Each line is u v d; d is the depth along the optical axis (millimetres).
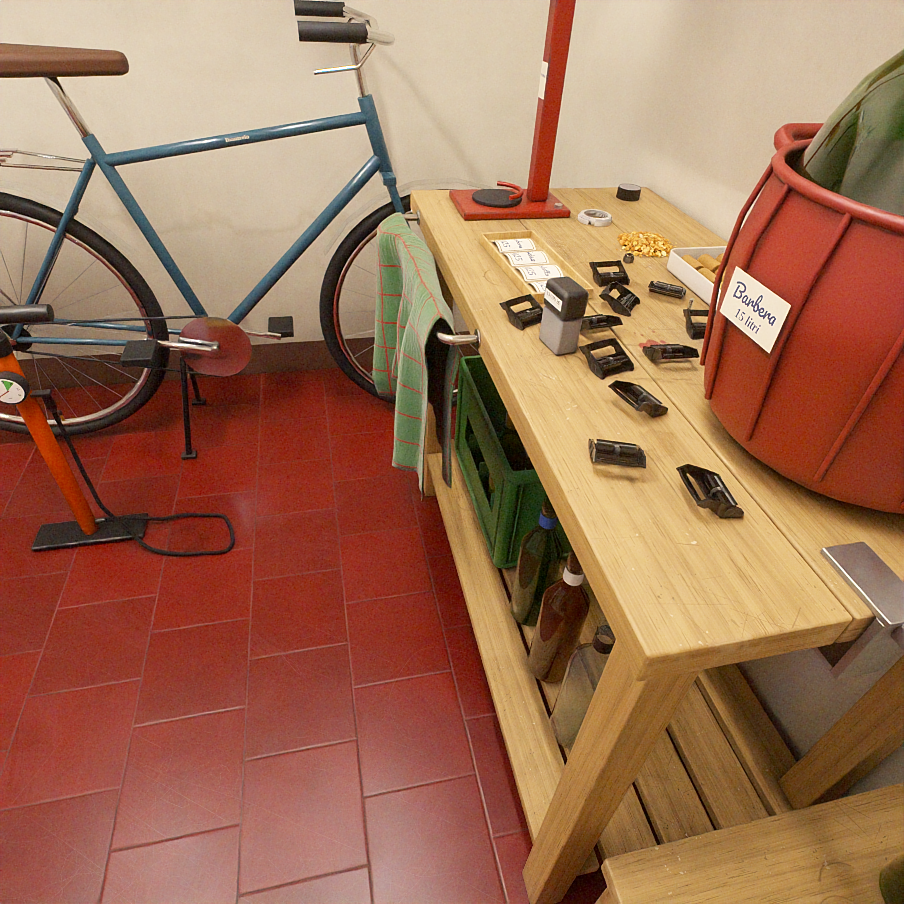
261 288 1509
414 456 976
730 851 681
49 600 1279
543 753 939
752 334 470
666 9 1112
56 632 1222
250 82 1466
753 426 505
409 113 1585
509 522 1116
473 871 941
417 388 890
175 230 1646
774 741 973
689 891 650
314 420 1806
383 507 1541
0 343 1079
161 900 893
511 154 1710
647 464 548
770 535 487
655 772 926
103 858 929
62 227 1298
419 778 1042
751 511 507
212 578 1344
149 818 974
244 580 1344
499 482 1125
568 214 1050
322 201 1680
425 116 1598
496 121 1645
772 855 680
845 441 450
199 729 1087
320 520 1495
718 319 545
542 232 995
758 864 672
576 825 675
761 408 494
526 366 668
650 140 1208
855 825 709
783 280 443
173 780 1020
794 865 674
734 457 562
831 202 401
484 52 1533
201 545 1415
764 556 469
